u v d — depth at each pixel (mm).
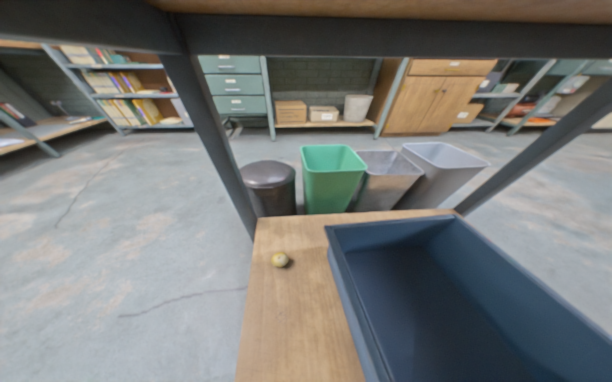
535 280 293
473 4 171
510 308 324
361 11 195
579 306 556
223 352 462
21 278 617
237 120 2067
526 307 302
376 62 1663
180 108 1672
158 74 1654
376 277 441
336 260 321
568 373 262
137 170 1250
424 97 1523
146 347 469
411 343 336
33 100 1693
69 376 425
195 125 305
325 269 462
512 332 324
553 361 276
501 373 304
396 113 1623
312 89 1866
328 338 345
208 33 219
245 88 1343
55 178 1156
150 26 173
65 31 103
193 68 243
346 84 1856
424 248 508
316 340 342
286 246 519
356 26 224
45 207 922
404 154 737
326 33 227
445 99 1551
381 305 389
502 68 1811
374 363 210
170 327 505
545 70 1527
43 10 94
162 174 1207
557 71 1528
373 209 772
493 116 2046
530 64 1690
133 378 423
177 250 714
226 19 211
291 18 214
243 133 1941
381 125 1679
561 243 755
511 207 947
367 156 778
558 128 394
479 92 1686
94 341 478
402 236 458
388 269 458
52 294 575
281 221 602
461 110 1648
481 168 601
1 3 80
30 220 845
